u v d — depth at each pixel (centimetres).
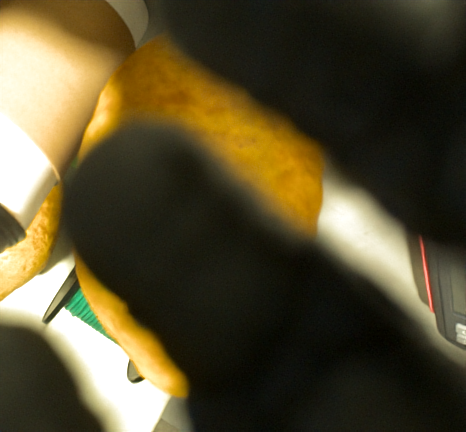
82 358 50.2
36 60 18.8
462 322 23.4
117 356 51.7
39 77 18.6
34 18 19.5
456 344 25.3
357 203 26.7
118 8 21.4
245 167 14.7
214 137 14.8
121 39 21.3
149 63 16.7
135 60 17.3
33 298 49.5
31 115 18.2
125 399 51.1
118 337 15.8
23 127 17.9
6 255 38.1
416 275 29.2
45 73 18.8
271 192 14.9
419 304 31.8
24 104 18.1
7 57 18.4
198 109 15.3
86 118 20.2
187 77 15.8
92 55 20.1
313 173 16.3
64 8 20.0
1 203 17.3
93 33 20.3
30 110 18.2
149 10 23.3
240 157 14.8
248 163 14.8
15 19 19.3
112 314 15.4
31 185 18.3
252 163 14.8
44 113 18.5
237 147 14.8
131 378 36.9
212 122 15.0
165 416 75.4
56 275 50.8
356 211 27.3
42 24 19.4
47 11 19.8
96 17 20.5
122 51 21.5
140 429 51.1
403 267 29.3
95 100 20.5
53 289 50.4
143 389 52.1
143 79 16.3
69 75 19.3
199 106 15.4
